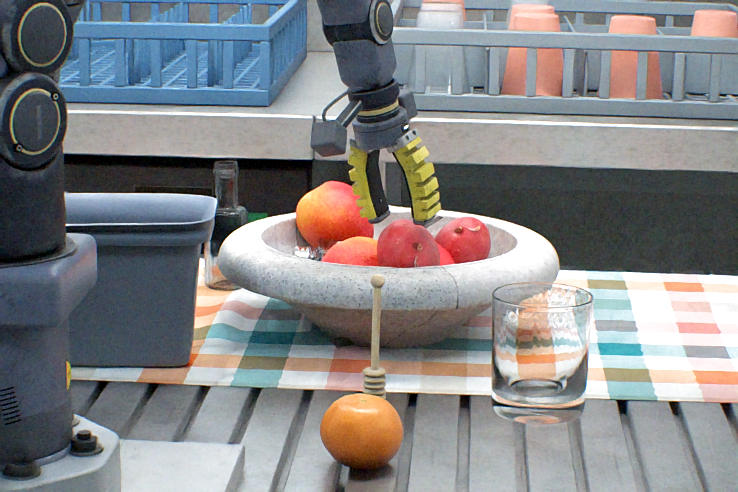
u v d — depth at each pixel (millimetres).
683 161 1983
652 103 2060
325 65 2494
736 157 1978
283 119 1999
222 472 1257
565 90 2063
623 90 2092
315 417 1437
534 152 1991
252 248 1622
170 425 1410
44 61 1100
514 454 1358
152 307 1540
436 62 2193
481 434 1402
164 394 1489
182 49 2523
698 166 1983
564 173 2699
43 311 1084
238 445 1315
